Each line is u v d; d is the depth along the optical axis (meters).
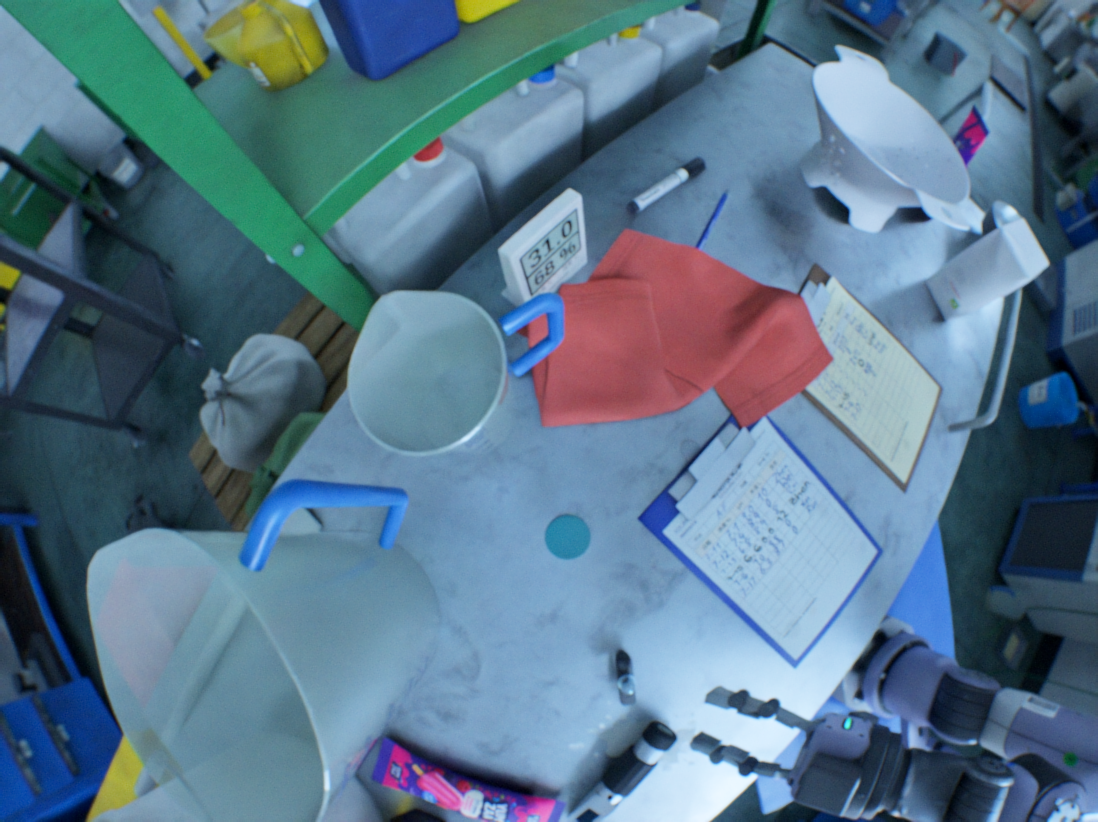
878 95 0.360
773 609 0.351
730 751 0.235
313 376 1.033
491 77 0.268
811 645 0.343
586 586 0.359
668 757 0.324
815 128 0.472
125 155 1.336
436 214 0.453
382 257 0.431
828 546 0.361
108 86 0.070
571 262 0.387
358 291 0.343
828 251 0.427
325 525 0.364
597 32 0.299
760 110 0.473
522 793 0.315
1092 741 0.106
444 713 0.332
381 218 0.420
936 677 0.297
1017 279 0.279
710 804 0.311
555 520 0.289
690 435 0.384
